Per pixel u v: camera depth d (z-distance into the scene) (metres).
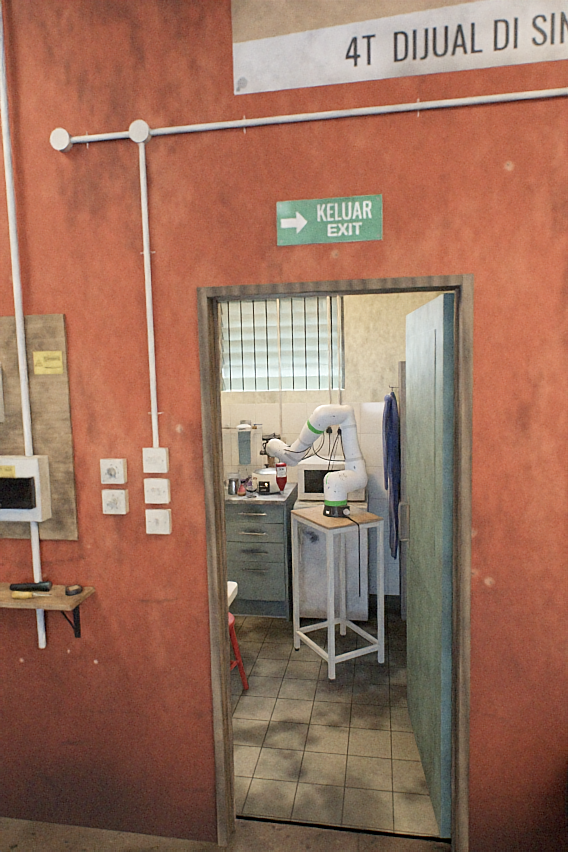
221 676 2.042
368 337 4.203
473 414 1.805
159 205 1.903
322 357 4.378
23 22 1.915
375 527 4.337
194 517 1.998
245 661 3.428
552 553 1.809
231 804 2.160
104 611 2.095
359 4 1.733
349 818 2.217
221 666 2.043
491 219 1.736
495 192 1.726
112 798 2.172
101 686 2.130
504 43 1.678
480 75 1.700
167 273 1.922
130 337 1.968
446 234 1.762
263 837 2.137
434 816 2.217
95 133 1.913
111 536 2.059
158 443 1.979
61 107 1.924
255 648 3.584
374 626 3.849
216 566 1.992
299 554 3.827
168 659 2.072
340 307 4.327
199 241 1.893
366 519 3.221
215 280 1.898
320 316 4.333
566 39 1.650
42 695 2.176
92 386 2.010
